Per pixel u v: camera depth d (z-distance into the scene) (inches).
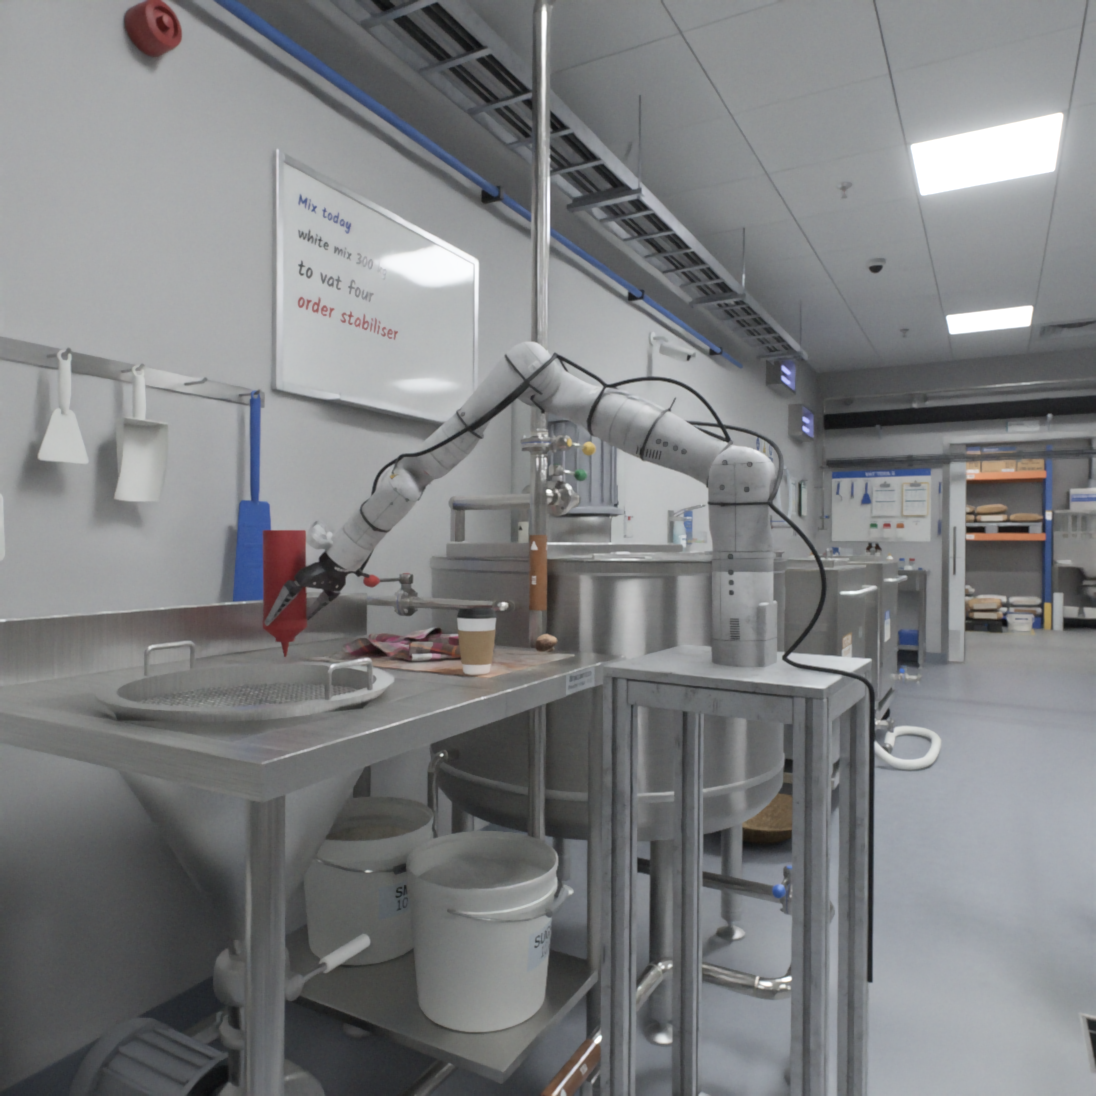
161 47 66.85
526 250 122.88
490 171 113.99
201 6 72.50
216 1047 70.34
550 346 129.73
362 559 58.12
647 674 46.03
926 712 213.88
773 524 261.33
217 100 74.07
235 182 75.89
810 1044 41.16
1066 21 106.17
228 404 75.40
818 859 40.93
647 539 166.63
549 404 56.28
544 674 52.99
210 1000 74.00
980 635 399.75
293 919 82.93
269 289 79.54
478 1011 52.92
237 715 38.65
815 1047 41.02
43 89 60.57
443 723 41.66
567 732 69.07
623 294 154.92
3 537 55.44
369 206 91.15
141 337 67.67
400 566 97.42
